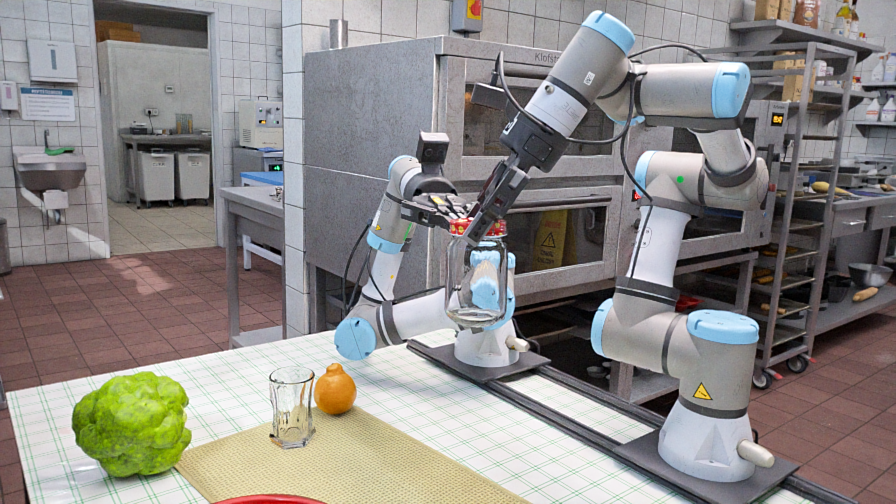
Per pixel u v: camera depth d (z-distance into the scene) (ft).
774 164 8.727
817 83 13.018
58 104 15.687
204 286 14.686
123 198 26.878
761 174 2.843
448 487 2.784
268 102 17.479
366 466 2.925
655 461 2.915
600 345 3.106
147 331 11.597
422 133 3.120
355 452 3.043
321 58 6.435
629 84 2.517
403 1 7.406
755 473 2.846
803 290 12.890
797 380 10.493
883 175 17.989
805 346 10.649
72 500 2.603
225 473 2.824
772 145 8.202
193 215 24.397
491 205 2.360
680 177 3.013
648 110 2.535
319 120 6.594
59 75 15.292
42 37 15.260
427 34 7.690
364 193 6.018
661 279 3.032
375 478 2.831
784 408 9.411
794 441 8.419
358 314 3.736
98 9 29.389
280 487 2.735
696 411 2.824
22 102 15.233
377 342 3.676
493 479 2.875
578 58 2.374
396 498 2.689
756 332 2.759
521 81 5.442
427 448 3.105
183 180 26.174
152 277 15.304
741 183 2.799
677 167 3.031
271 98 18.966
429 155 3.135
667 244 3.041
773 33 11.491
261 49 18.519
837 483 7.448
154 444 2.708
